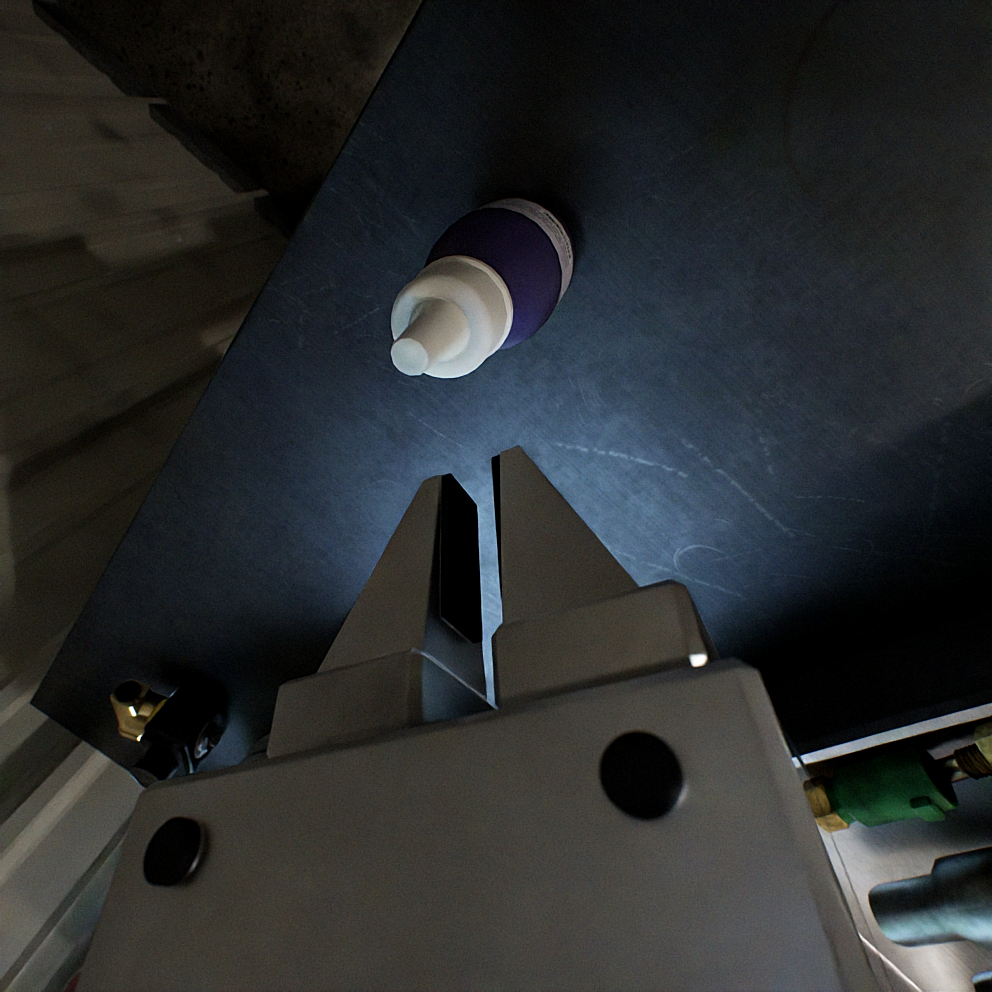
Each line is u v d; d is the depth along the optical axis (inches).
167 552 13.53
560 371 8.72
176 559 13.57
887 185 6.56
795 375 7.83
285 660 14.36
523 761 2.01
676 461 8.92
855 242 6.90
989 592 8.58
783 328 7.58
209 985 2.06
